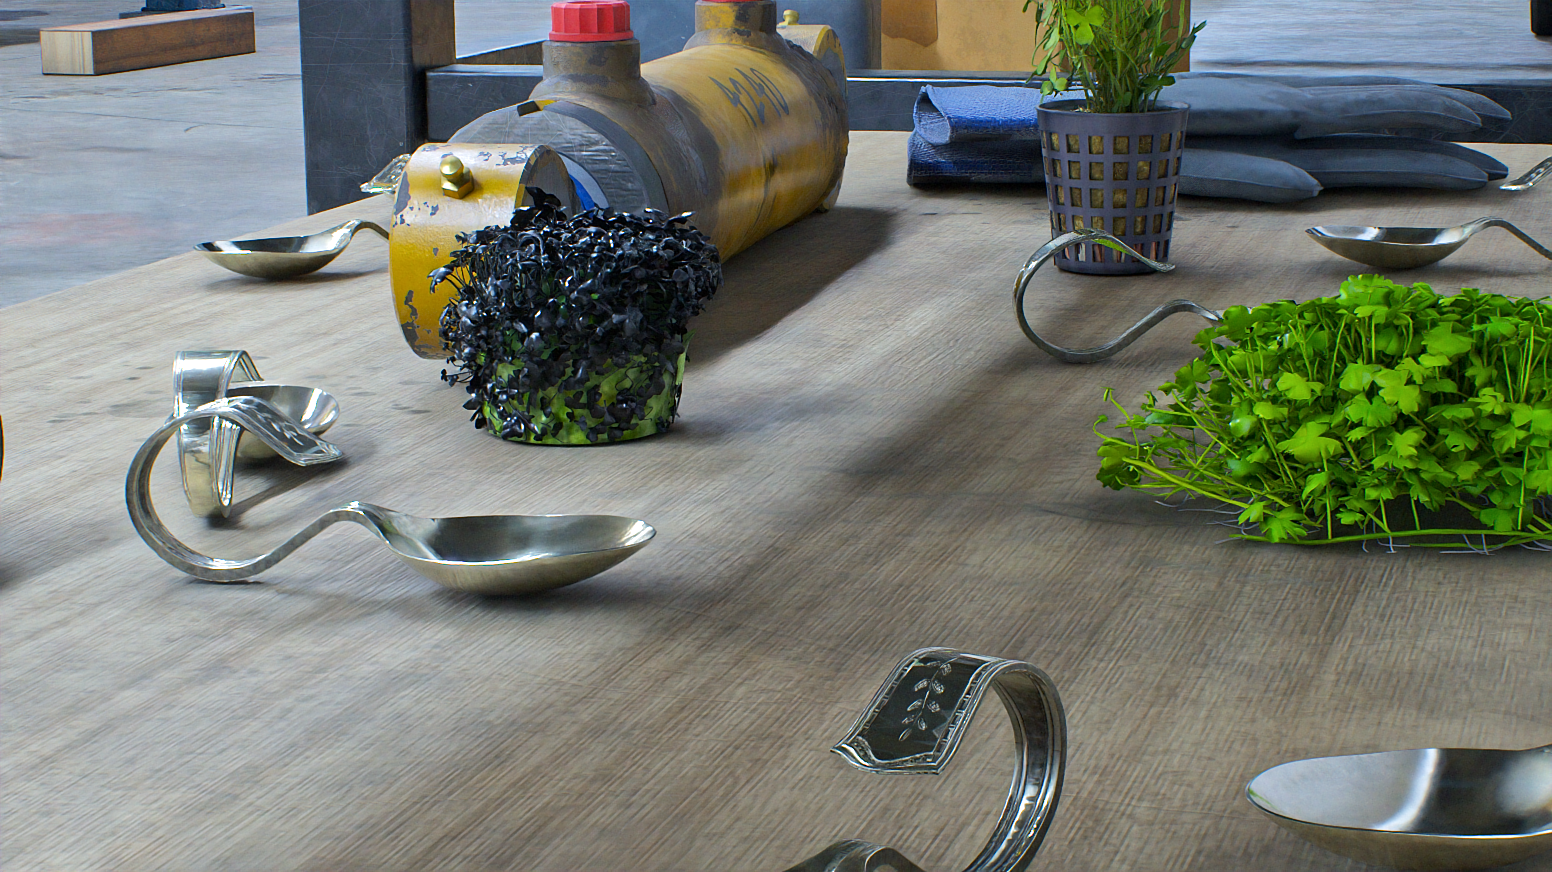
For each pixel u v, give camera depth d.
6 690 0.551
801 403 0.806
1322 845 0.436
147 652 0.575
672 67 0.996
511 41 2.332
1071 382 0.830
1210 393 0.660
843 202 1.213
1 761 0.509
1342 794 0.460
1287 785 0.455
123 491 0.712
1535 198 1.199
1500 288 0.980
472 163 0.815
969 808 0.479
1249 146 1.224
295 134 3.265
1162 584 0.615
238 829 0.474
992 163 1.227
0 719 0.533
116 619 0.598
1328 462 0.653
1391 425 0.645
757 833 0.469
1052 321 0.928
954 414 0.789
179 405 0.662
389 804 0.485
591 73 0.914
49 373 0.865
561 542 0.624
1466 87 1.883
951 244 1.094
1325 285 0.990
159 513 0.689
